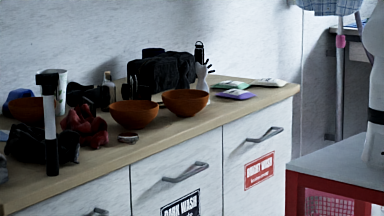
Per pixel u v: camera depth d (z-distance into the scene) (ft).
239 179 7.823
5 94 7.611
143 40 9.203
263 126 8.082
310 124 12.814
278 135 8.353
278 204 8.526
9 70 7.618
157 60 8.179
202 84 7.651
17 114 6.996
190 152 7.103
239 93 7.911
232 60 10.757
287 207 7.583
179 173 7.004
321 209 11.916
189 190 7.156
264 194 8.256
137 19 9.075
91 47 8.515
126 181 6.428
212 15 10.263
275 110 8.243
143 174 6.596
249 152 7.918
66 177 5.809
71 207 5.938
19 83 7.742
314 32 12.581
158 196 6.795
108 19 8.681
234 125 7.639
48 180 5.751
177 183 6.996
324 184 7.284
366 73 14.403
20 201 5.430
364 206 8.426
